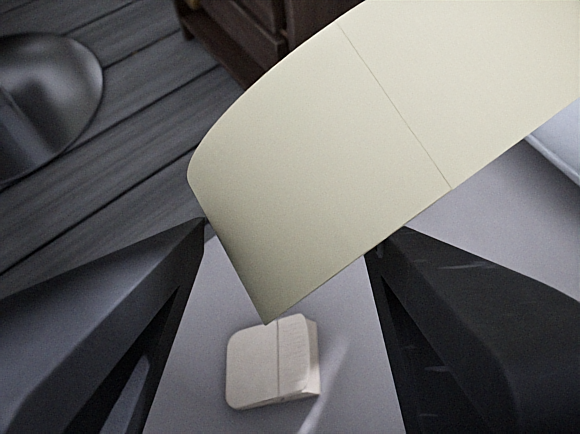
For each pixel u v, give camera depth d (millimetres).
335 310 403
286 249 104
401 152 97
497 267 97
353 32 104
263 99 106
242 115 108
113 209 984
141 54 1218
